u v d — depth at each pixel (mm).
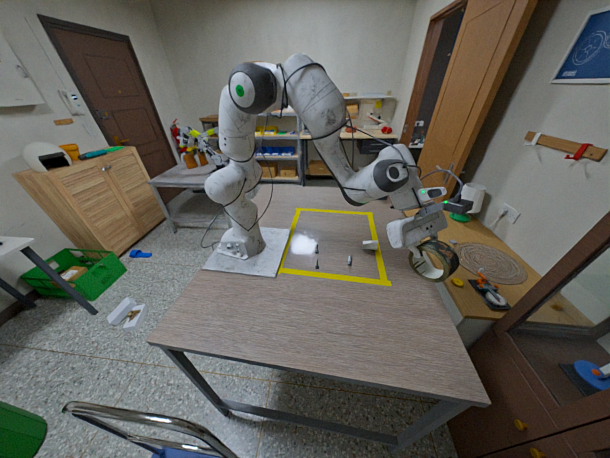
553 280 597
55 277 1413
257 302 718
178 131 2139
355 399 1187
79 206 1820
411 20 2610
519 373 684
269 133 3325
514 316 711
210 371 1325
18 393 1256
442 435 1057
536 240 987
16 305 1702
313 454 1015
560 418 565
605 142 760
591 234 518
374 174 504
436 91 2998
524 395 664
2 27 1563
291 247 956
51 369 1361
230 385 1260
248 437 1071
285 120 3466
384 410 1144
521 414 671
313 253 918
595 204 780
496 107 1257
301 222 1127
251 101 466
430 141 1860
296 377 1284
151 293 1846
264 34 2857
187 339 619
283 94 474
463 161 1302
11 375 1338
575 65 858
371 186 520
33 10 1721
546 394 602
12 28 1612
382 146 2945
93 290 1782
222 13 2783
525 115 1071
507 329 736
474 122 1189
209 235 2546
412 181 545
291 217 1173
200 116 3592
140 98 2740
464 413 924
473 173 1426
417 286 755
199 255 2247
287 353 579
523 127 1079
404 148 548
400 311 675
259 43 2920
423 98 3065
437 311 671
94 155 1960
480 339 854
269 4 2678
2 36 1501
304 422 956
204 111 3536
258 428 1098
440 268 1002
